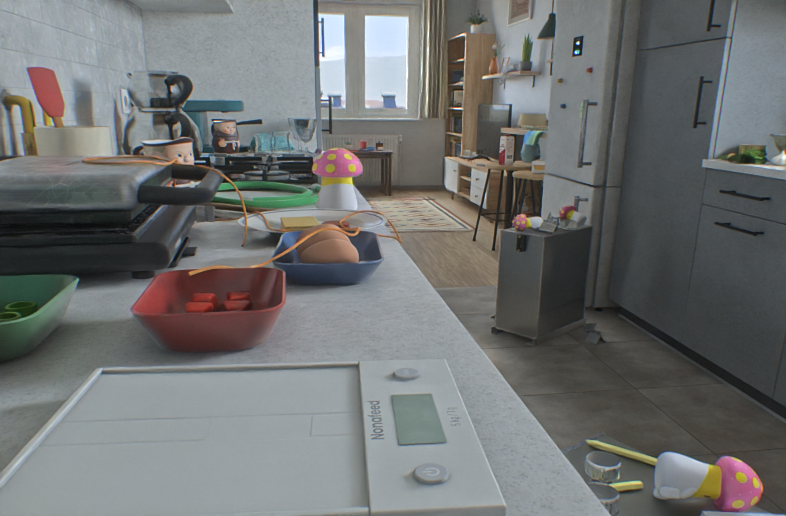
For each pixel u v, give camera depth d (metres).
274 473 0.290
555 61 3.296
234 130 2.135
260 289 0.565
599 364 2.512
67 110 1.469
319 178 1.523
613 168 2.925
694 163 2.370
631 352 2.639
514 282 2.728
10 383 0.414
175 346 0.458
